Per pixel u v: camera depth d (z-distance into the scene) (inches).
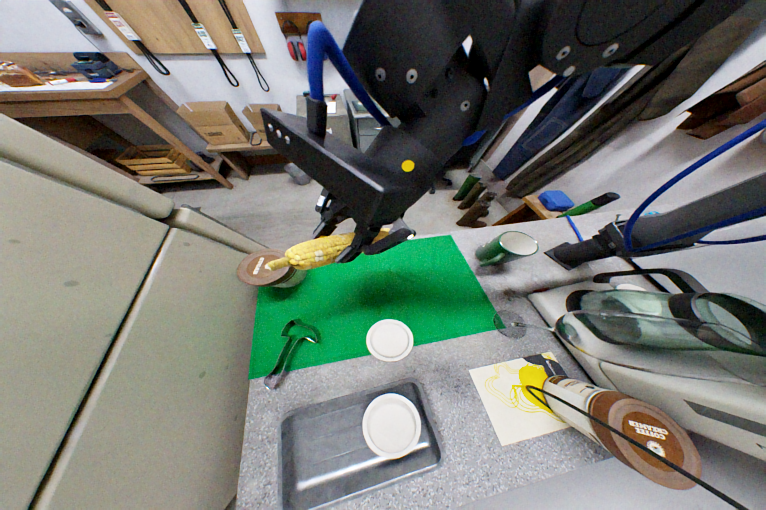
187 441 8.12
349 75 3.37
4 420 4.51
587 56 3.10
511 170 60.27
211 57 46.17
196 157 56.69
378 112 4.64
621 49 3.00
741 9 2.77
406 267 15.65
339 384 11.07
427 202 68.84
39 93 36.32
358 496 8.02
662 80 30.15
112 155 58.79
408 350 11.75
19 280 5.15
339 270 15.32
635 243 11.46
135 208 8.60
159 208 9.34
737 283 11.67
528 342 12.63
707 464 9.28
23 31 38.15
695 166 6.74
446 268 15.68
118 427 6.27
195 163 61.98
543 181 51.19
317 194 69.88
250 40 44.11
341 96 59.34
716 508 7.66
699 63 24.78
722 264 12.01
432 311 13.61
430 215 65.05
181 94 52.24
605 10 2.63
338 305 13.69
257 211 64.12
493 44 3.23
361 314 13.36
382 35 3.00
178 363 8.50
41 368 5.15
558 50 3.05
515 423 10.25
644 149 34.05
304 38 45.62
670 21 2.69
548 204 44.29
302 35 45.08
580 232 18.43
